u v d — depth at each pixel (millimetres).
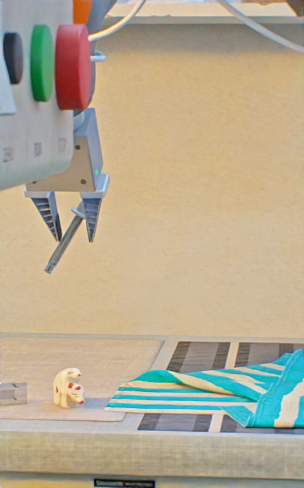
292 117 2240
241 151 2254
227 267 2275
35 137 484
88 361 2003
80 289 2303
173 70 2252
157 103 2260
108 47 2259
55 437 1571
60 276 2304
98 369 1942
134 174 2275
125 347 2116
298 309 2270
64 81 522
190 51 2246
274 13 2030
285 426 1590
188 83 2252
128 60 2257
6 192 2299
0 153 426
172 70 2252
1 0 425
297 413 1649
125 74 2260
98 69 2264
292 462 1541
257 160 2253
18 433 1578
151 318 2296
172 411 1674
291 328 2275
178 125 2260
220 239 2272
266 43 2233
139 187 2276
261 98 2242
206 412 1668
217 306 2283
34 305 2313
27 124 469
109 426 1605
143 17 2075
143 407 1696
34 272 2308
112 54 2259
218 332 2287
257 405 1682
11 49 425
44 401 1734
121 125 2269
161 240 2281
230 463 1548
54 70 521
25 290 2312
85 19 1451
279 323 2276
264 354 2060
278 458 1542
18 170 457
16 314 2318
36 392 1788
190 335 2292
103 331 2306
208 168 2262
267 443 1547
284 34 2229
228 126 2252
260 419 1592
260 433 1572
